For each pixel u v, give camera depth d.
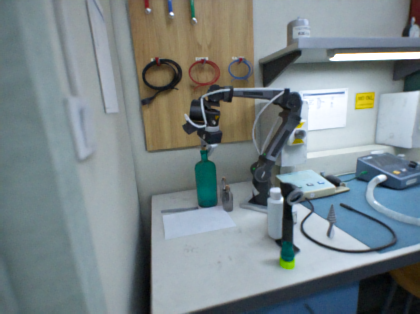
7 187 0.210
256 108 1.113
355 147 1.278
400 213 0.757
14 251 0.223
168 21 0.925
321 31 1.112
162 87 0.947
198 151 1.087
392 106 1.211
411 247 0.591
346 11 1.122
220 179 1.145
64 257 0.236
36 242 0.226
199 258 0.606
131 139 1.001
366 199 0.849
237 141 1.125
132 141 1.004
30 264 0.229
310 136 1.221
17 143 0.205
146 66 0.904
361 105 1.253
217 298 0.476
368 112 1.281
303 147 0.991
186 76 0.987
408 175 0.950
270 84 1.056
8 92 0.195
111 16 0.883
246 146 1.142
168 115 1.003
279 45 1.075
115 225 0.499
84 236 0.270
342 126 1.252
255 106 1.110
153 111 0.984
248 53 1.031
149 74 0.949
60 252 0.234
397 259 0.565
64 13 0.299
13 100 0.197
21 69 0.194
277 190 0.639
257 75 1.080
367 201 0.841
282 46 1.080
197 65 0.988
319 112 1.198
